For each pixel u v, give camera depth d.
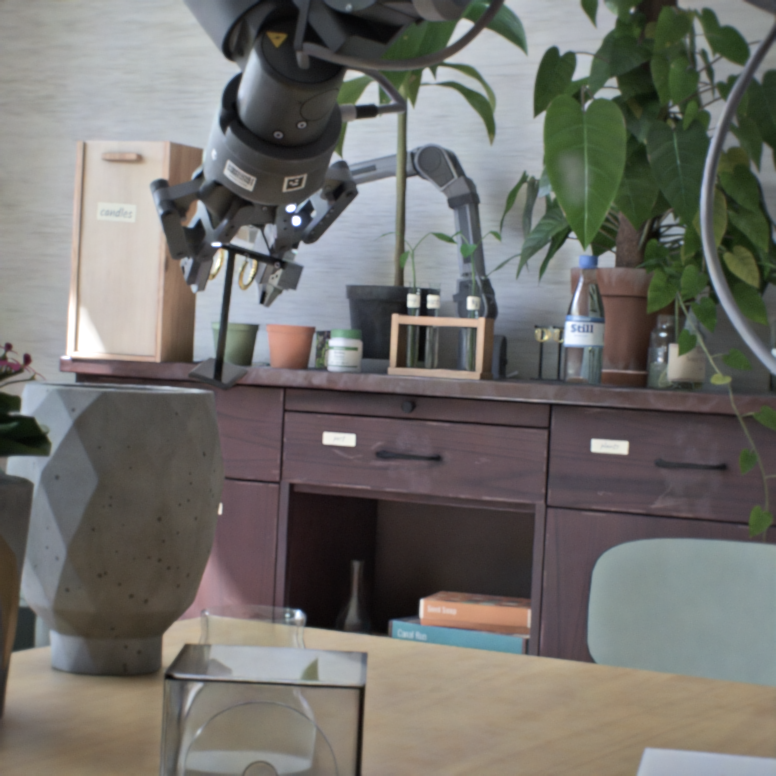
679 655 1.693
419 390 3.346
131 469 1.134
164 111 4.073
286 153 1.164
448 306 3.781
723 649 1.684
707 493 3.159
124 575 1.141
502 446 3.320
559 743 1.032
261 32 1.137
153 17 4.085
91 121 4.155
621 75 3.207
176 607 1.171
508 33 3.386
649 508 3.203
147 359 3.588
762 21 3.505
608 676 1.254
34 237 4.221
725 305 1.010
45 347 4.207
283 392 3.512
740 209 3.086
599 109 3.033
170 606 1.167
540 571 3.289
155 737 0.996
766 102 3.142
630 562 1.704
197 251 1.264
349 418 3.452
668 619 1.697
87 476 1.131
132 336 3.608
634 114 3.180
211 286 4.021
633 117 3.184
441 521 3.763
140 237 3.601
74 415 1.136
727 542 1.688
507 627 3.439
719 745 1.048
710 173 1.037
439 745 1.011
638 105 3.191
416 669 1.244
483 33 3.749
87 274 3.654
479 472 3.339
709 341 3.547
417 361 3.640
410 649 1.324
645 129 3.163
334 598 3.684
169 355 3.604
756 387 3.508
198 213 1.262
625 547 1.705
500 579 3.708
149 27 4.090
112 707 1.070
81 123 4.166
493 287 3.738
